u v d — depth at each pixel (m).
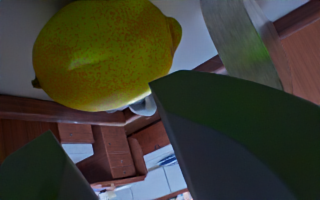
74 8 0.161
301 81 1.018
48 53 0.158
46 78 0.163
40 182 0.062
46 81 0.165
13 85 0.261
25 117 0.279
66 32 0.155
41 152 0.075
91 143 2.372
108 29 0.155
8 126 0.294
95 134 2.531
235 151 0.054
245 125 0.054
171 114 0.068
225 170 0.064
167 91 0.080
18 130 0.301
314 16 0.280
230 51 0.173
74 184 0.066
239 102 0.062
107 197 2.429
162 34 0.170
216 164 0.066
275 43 0.207
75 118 0.326
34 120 0.292
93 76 0.159
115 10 0.158
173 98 0.075
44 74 0.163
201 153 0.068
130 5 0.162
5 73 0.240
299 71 1.025
